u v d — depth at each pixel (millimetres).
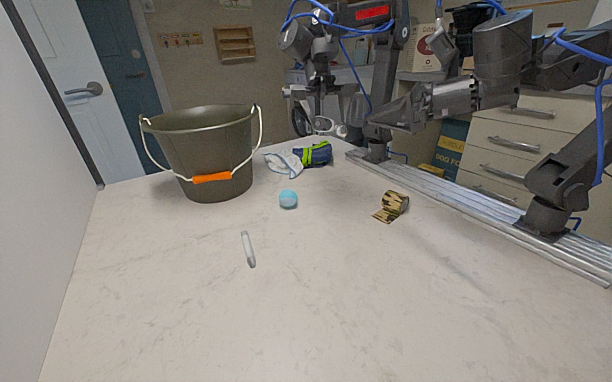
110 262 572
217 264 544
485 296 434
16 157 493
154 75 2069
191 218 703
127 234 659
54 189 596
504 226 543
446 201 648
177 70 2142
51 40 1134
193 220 693
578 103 954
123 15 1849
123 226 692
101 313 458
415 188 729
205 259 559
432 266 499
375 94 769
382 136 801
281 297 461
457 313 412
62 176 659
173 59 2098
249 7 2208
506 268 482
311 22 563
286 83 2570
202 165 680
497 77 343
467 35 1489
